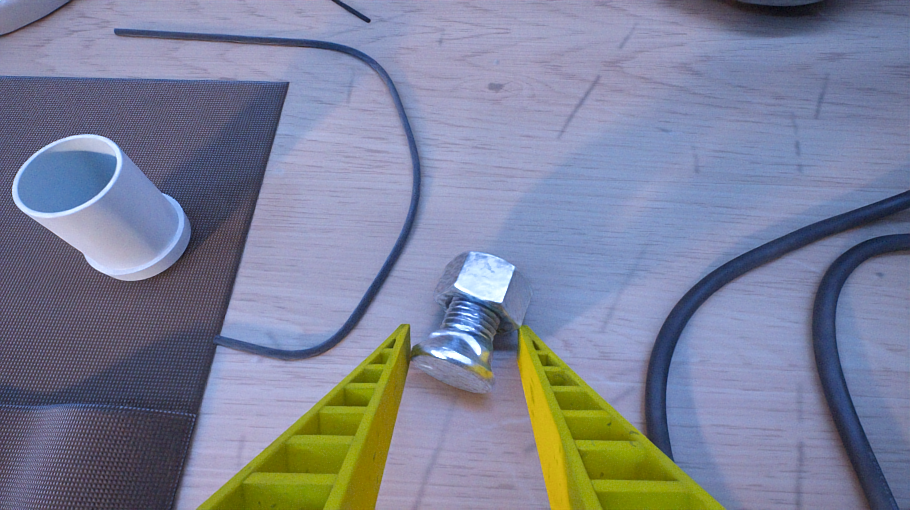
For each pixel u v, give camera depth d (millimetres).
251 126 264
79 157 198
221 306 215
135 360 205
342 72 283
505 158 251
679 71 278
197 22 306
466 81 277
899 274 217
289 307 215
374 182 246
